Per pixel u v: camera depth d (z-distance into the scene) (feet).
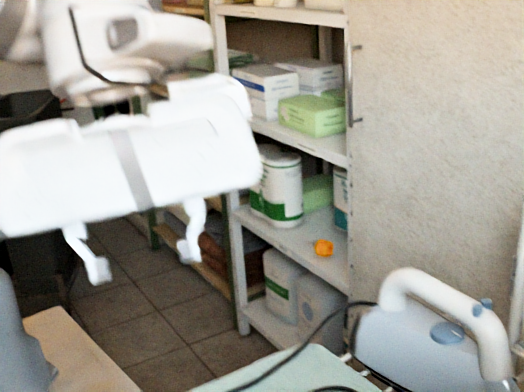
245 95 1.580
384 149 4.391
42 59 1.849
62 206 1.450
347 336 6.057
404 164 4.243
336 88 6.244
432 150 3.971
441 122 3.838
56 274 8.018
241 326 7.705
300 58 6.882
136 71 1.488
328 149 5.176
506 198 3.526
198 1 7.083
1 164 1.419
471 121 3.619
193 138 1.516
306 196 6.845
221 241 8.114
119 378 3.457
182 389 6.841
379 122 4.365
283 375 2.507
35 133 1.423
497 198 3.586
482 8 3.330
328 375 2.487
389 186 4.443
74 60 1.408
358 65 4.407
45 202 1.445
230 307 8.403
